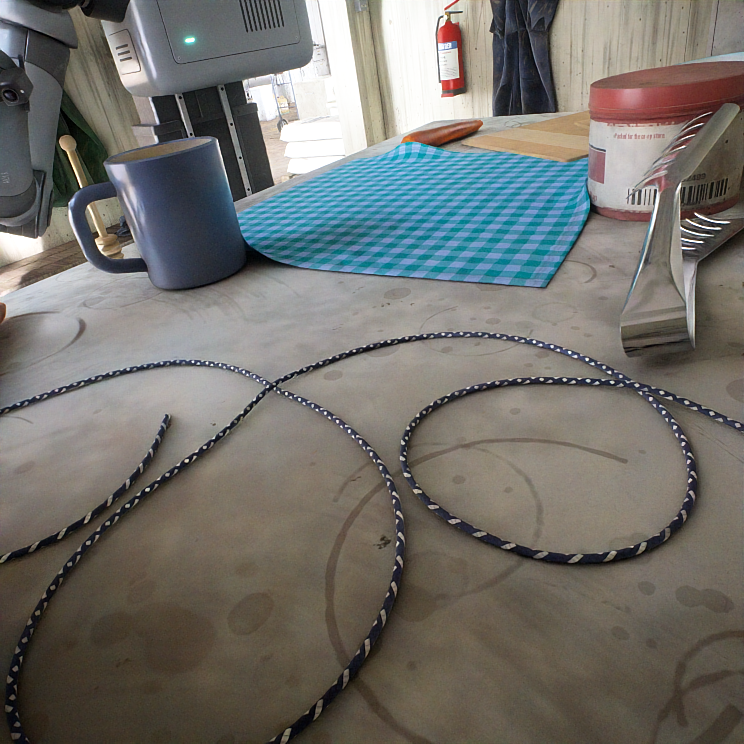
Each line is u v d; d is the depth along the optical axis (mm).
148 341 359
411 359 288
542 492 197
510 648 151
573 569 168
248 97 10206
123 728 148
